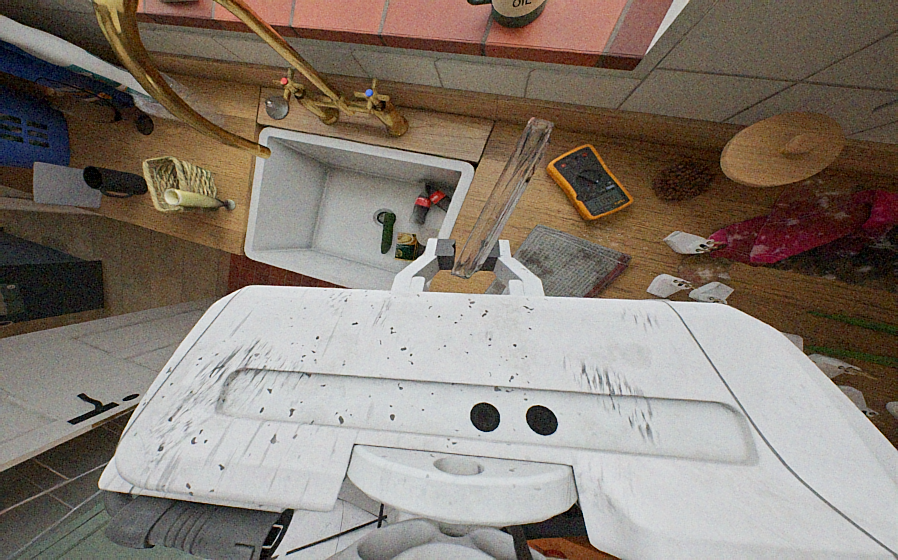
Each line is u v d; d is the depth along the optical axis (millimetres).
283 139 586
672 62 261
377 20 320
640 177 424
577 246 458
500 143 462
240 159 602
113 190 640
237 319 80
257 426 59
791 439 52
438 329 75
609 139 422
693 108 322
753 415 56
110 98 598
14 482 1132
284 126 555
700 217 417
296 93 435
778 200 388
